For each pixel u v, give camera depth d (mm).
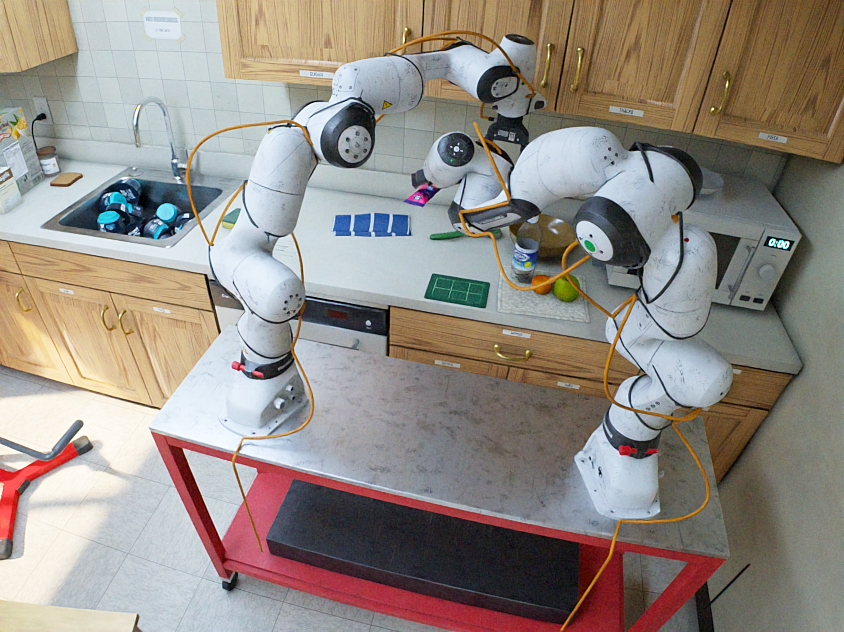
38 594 1589
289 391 1207
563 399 1299
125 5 1749
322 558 1518
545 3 1251
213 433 1156
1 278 1886
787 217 1453
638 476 1028
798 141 1299
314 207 1924
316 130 951
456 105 1764
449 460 1139
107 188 2003
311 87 1823
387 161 1941
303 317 1659
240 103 1910
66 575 1658
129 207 2041
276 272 992
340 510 1619
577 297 1560
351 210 1919
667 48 1246
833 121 1250
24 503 1853
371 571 1496
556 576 1481
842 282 1257
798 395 1384
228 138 2010
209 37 1775
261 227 976
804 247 1469
